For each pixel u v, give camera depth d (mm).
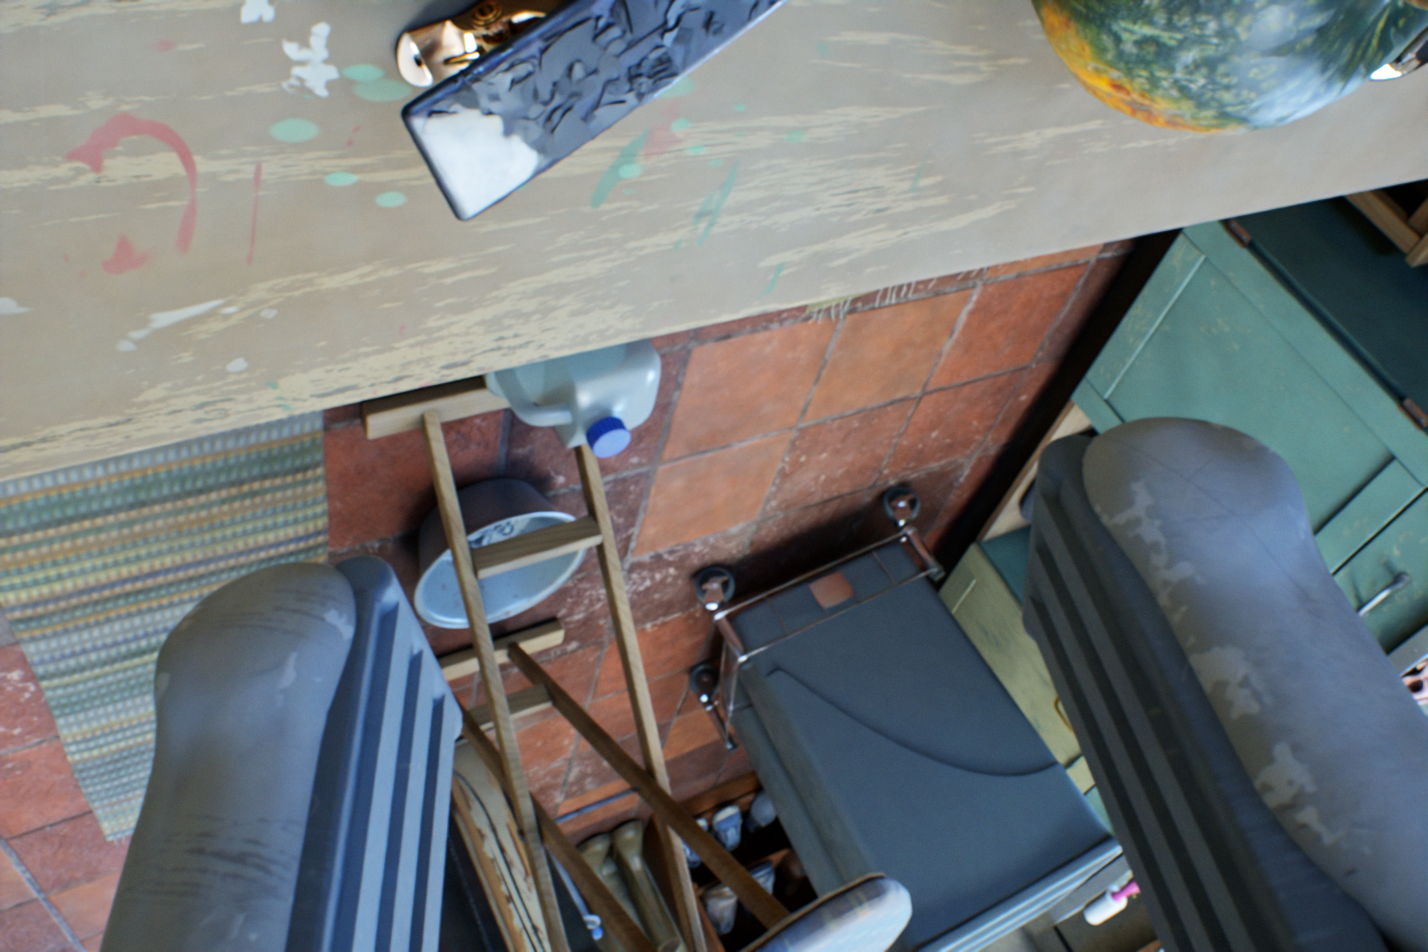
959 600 2855
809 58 174
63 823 1967
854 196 205
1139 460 61
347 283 165
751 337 1819
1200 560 56
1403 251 1844
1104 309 2309
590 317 197
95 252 140
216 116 134
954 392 2310
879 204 211
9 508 1338
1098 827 2128
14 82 119
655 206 183
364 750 57
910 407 2269
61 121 125
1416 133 297
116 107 127
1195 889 52
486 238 171
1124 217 258
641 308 202
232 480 1493
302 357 172
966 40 187
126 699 1762
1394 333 1835
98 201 135
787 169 191
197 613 62
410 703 65
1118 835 61
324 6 130
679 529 2208
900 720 2231
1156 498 58
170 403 166
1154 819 55
